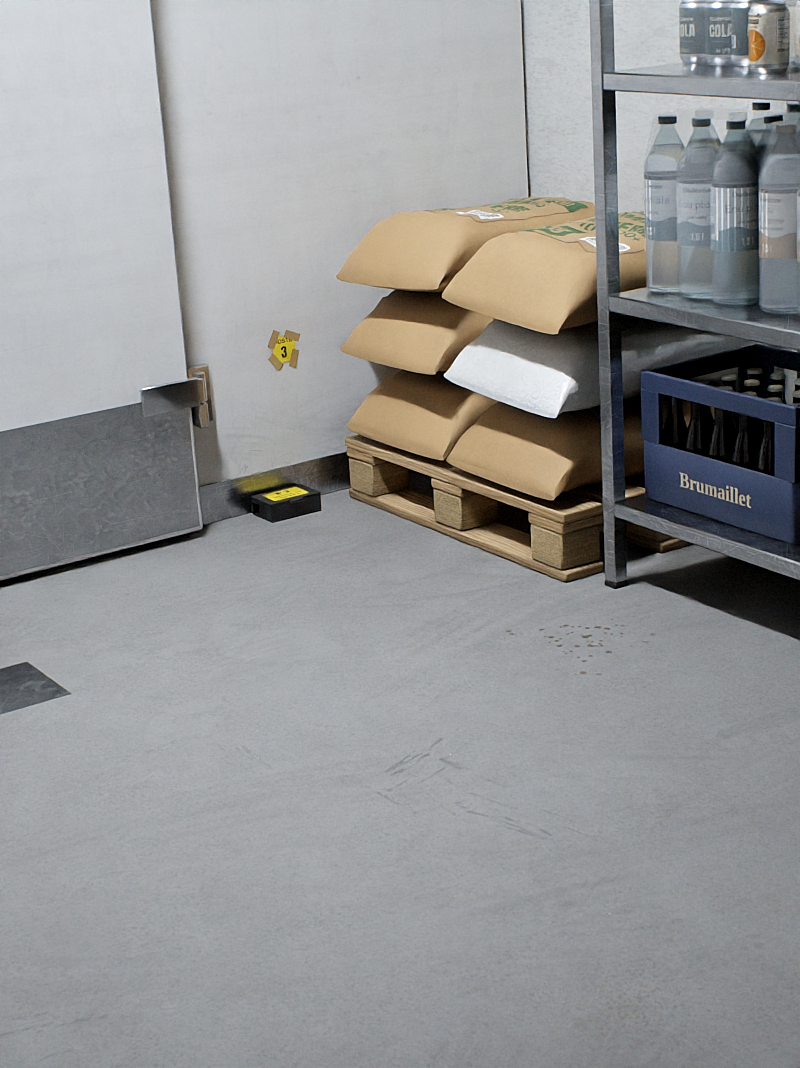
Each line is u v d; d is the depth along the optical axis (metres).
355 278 4.035
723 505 3.349
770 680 3.122
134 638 3.493
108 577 3.836
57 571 3.893
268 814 2.765
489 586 3.643
